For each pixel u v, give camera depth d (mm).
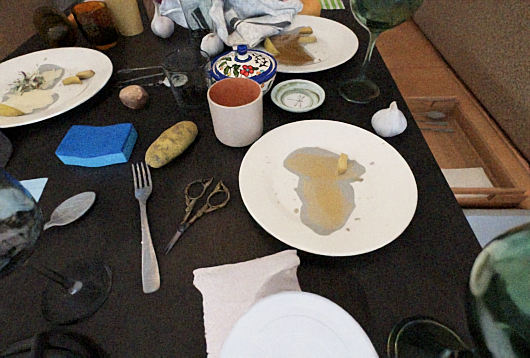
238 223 342
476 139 805
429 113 909
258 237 329
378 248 293
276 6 649
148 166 408
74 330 271
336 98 502
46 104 504
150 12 736
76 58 593
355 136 408
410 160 400
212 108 380
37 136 460
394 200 336
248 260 311
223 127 394
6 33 1141
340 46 593
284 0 823
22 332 271
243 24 595
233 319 246
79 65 585
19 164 419
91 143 404
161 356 255
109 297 290
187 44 660
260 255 314
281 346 186
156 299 287
